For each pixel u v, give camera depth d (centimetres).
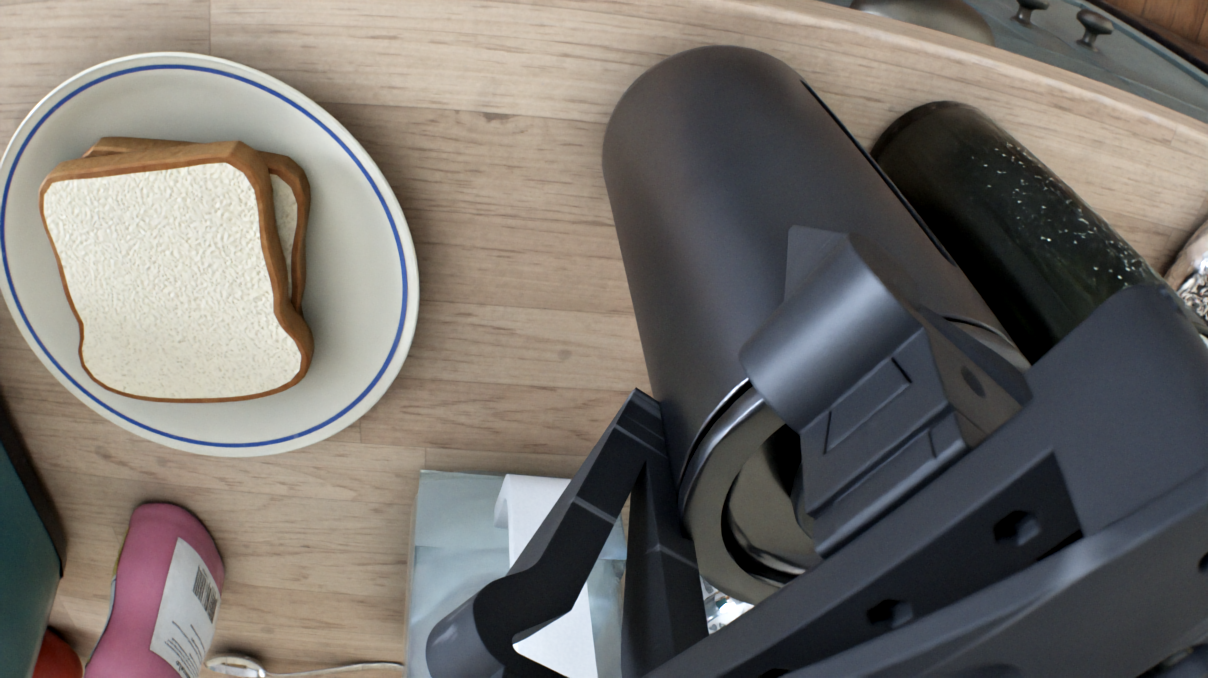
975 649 5.1
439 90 28.2
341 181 28.7
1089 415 5.6
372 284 31.6
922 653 5.2
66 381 31.7
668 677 8.8
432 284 33.2
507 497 33.1
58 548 38.7
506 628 13.2
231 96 25.9
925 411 7.4
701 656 8.5
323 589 45.1
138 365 30.1
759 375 9.3
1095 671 5.2
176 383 30.9
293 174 27.7
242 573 43.7
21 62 24.5
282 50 26.4
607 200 31.7
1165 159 32.5
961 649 5.1
